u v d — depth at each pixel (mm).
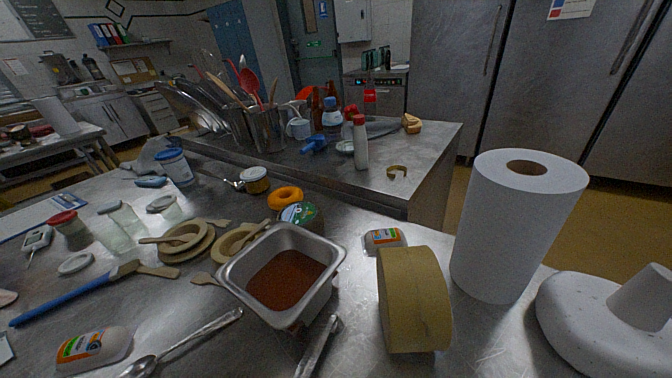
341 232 575
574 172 290
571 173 289
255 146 986
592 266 1342
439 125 961
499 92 1873
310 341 350
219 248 527
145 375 359
